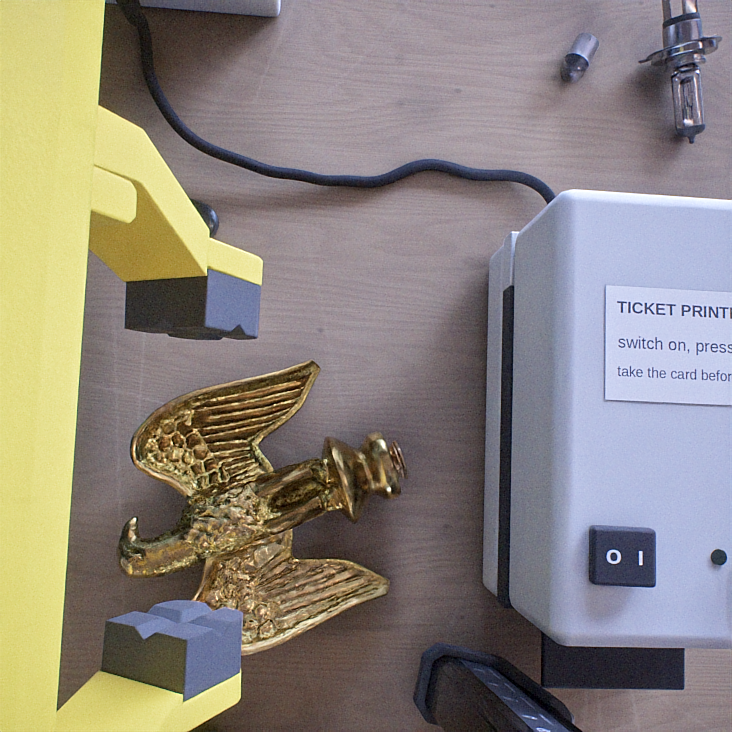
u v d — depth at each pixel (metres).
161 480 0.356
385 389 0.413
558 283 0.301
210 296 0.110
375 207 0.423
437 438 0.413
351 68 0.431
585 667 0.368
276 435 0.405
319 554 0.401
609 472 0.291
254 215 0.417
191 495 0.357
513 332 0.367
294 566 0.379
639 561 0.279
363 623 0.399
